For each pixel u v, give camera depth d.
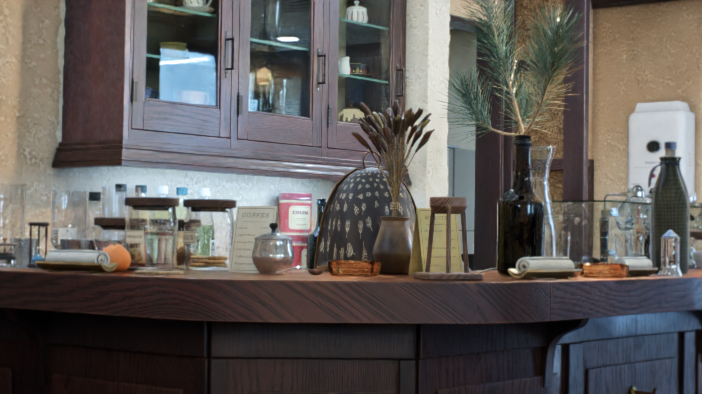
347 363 2.436
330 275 2.579
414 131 2.731
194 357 2.432
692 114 6.237
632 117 6.321
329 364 2.432
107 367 2.573
